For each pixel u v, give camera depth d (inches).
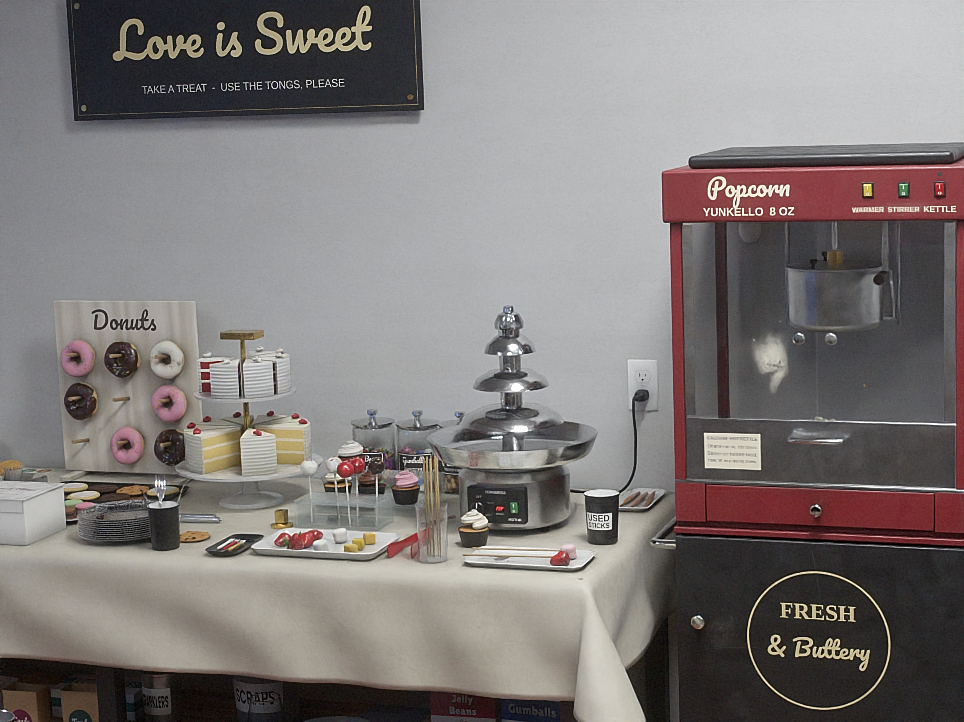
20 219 184.52
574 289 166.90
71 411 180.11
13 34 181.55
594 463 168.83
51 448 187.46
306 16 170.05
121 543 154.89
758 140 159.46
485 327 170.24
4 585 154.87
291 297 176.16
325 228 173.92
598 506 147.83
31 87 181.81
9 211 184.79
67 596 153.17
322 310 175.32
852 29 155.46
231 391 163.03
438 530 145.82
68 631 153.11
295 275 175.67
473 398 171.71
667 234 163.33
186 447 165.75
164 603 150.22
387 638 143.86
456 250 170.00
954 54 153.11
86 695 164.49
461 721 165.82
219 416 180.65
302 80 171.15
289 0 170.35
